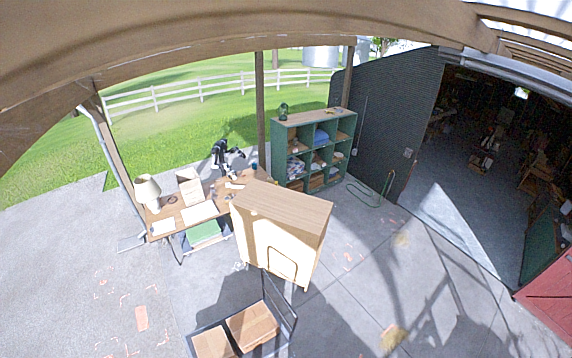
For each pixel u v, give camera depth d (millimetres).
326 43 2810
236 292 2299
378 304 2132
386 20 216
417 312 1979
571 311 1009
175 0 107
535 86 471
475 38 429
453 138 6700
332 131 3305
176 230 2152
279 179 3328
